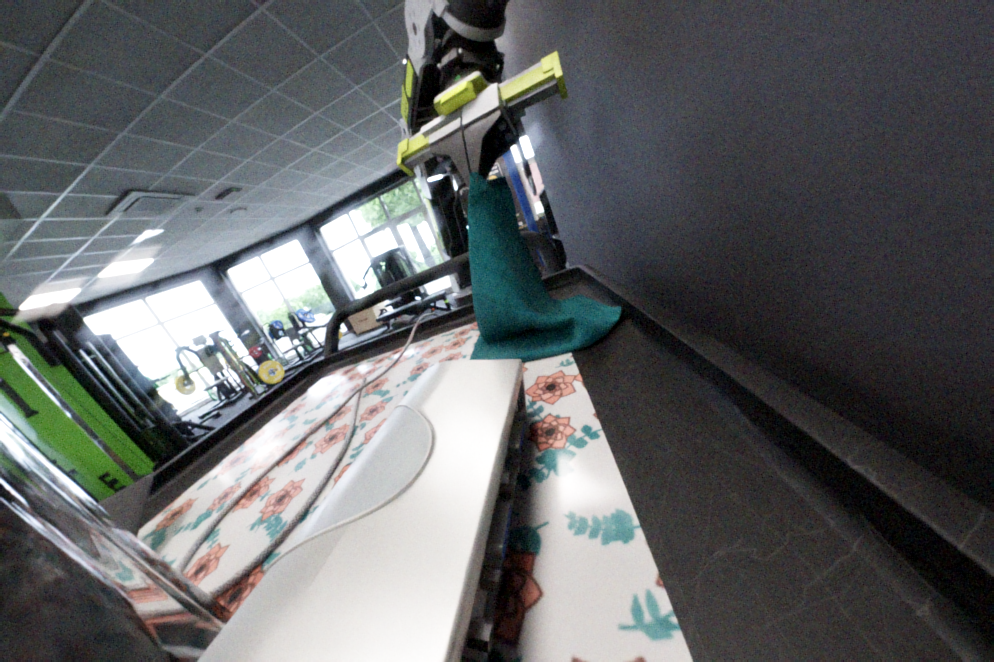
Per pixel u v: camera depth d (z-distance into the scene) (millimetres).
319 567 54
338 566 54
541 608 65
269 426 275
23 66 1203
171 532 154
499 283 197
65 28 1158
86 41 1259
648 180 211
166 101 1843
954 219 58
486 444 83
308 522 70
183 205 3248
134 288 4971
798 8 74
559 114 373
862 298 87
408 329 396
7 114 1359
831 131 79
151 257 4158
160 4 1281
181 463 242
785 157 98
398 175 5636
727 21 97
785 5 76
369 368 335
